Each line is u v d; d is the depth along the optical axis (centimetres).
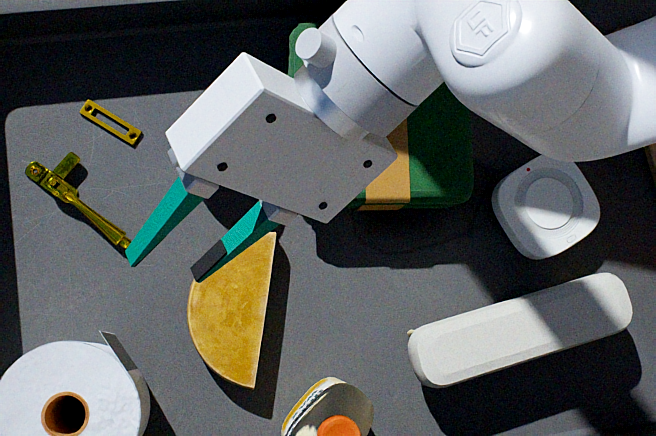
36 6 81.3
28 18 82.6
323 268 87.7
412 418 86.5
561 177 89.6
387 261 88.8
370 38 52.9
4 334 82.1
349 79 53.6
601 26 97.0
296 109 54.3
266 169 57.2
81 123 86.5
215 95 53.9
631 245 93.1
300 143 56.8
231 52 90.1
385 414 86.1
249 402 84.4
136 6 83.4
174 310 84.8
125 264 84.8
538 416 88.4
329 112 55.2
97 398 71.7
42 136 85.7
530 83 45.4
